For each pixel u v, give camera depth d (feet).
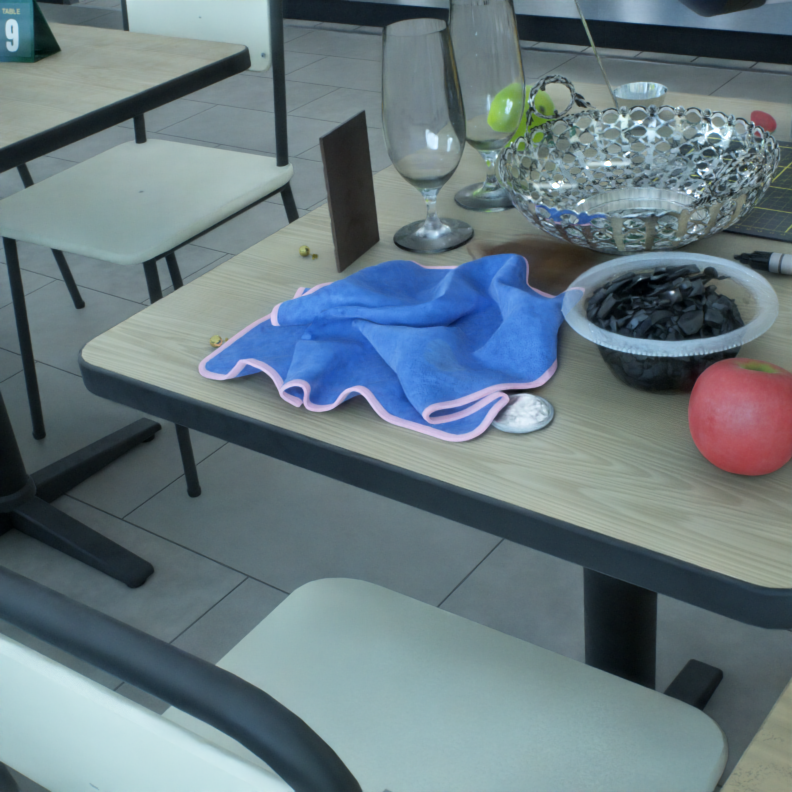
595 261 3.231
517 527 2.341
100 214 6.536
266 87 13.604
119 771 1.923
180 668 1.574
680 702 3.158
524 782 2.950
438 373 2.666
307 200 10.489
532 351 2.738
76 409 7.729
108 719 1.850
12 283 6.928
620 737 3.033
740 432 2.232
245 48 5.534
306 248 3.421
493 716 3.141
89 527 6.343
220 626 5.792
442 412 2.616
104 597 6.065
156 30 7.095
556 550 2.306
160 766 1.819
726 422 2.240
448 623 3.492
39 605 1.717
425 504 2.473
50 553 6.427
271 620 3.526
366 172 3.351
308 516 6.492
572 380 2.710
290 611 3.553
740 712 5.017
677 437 2.475
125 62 5.515
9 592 1.750
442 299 2.884
